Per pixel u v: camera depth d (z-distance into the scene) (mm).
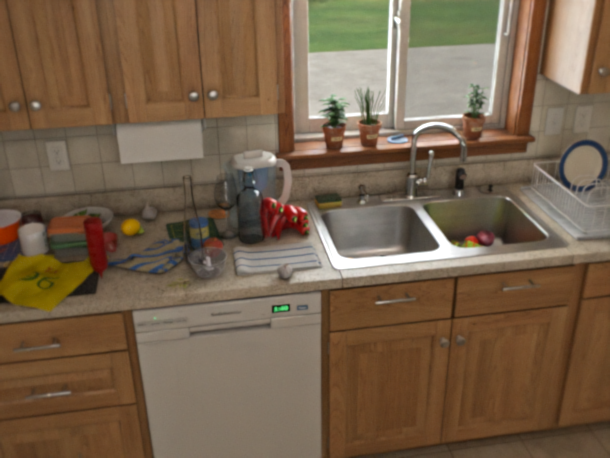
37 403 2252
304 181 2717
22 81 2088
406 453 2757
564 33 2507
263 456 2498
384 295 2308
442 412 2588
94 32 2050
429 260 2305
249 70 2186
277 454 2506
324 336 2363
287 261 2302
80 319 2144
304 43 2636
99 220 2131
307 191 2738
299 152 2657
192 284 2188
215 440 2426
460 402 2592
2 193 2538
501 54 2760
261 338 2271
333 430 2531
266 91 2220
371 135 2681
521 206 2676
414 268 2264
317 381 2391
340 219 2681
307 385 2391
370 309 2323
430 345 2447
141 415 2372
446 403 2571
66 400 2267
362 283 2236
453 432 2643
